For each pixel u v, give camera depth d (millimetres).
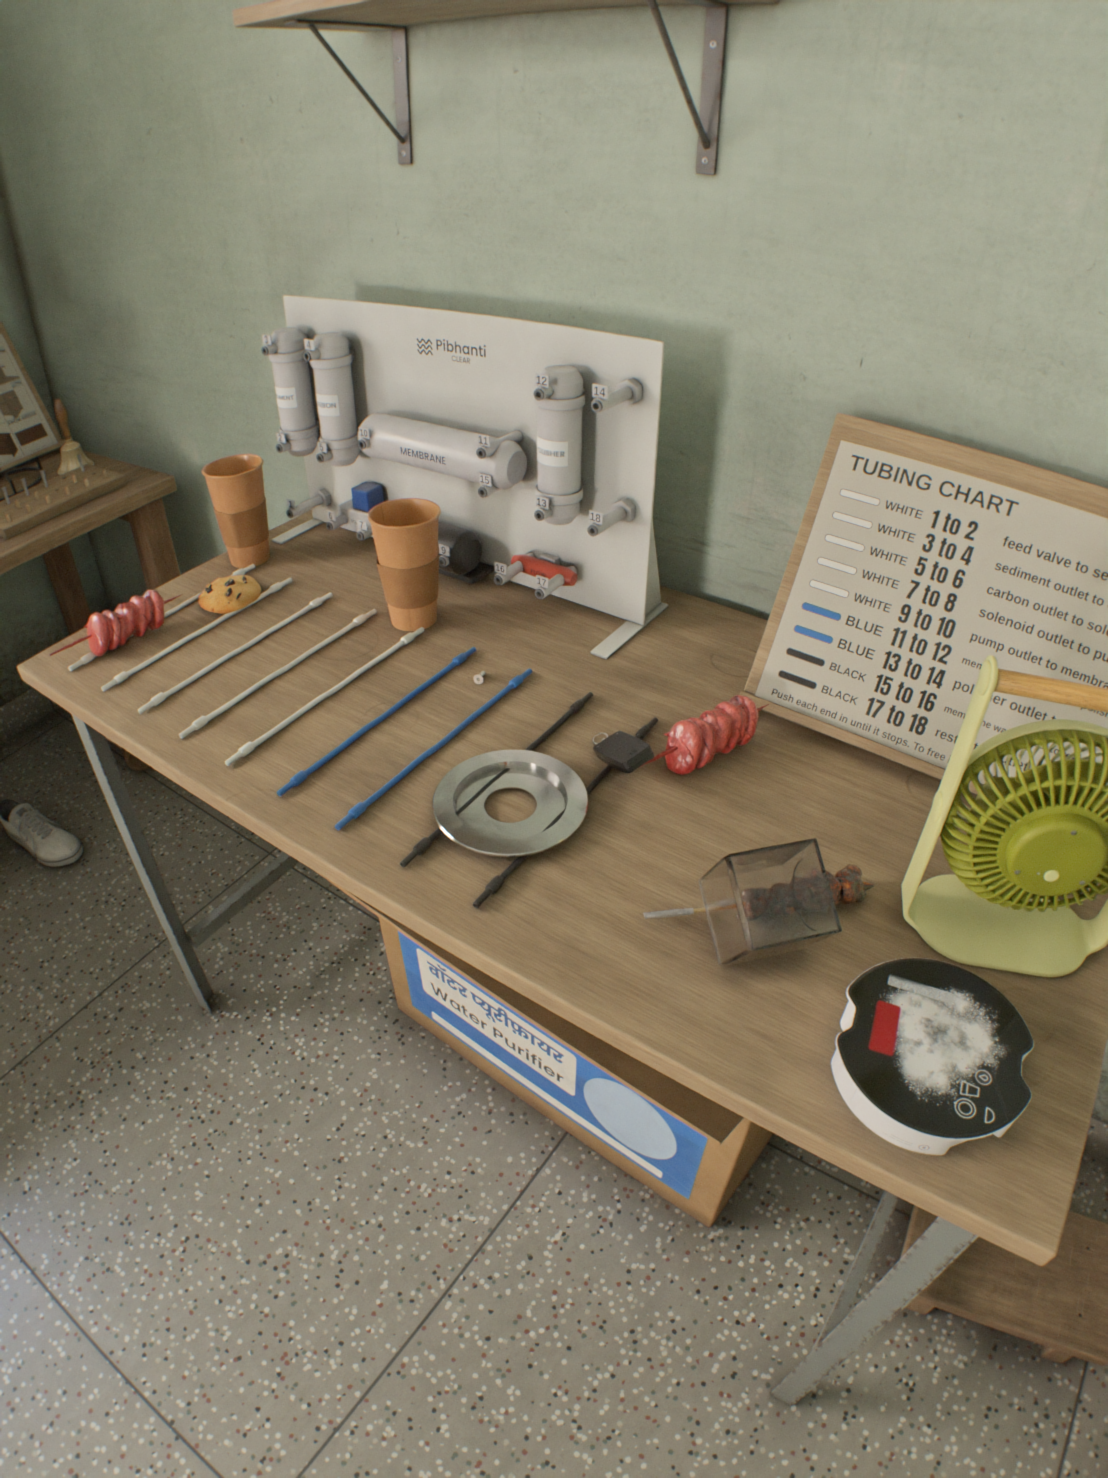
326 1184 1305
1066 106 642
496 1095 1441
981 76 665
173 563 1742
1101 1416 1004
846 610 915
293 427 1189
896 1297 726
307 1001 1576
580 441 972
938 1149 569
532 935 732
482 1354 1113
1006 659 840
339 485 1285
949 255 779
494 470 1017
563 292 1051
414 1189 1306
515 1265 1217
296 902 1761
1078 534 796
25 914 1705
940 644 871
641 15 792
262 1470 971
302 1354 1098
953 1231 620
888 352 874
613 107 871
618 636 1087
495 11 832
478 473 1033
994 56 650
